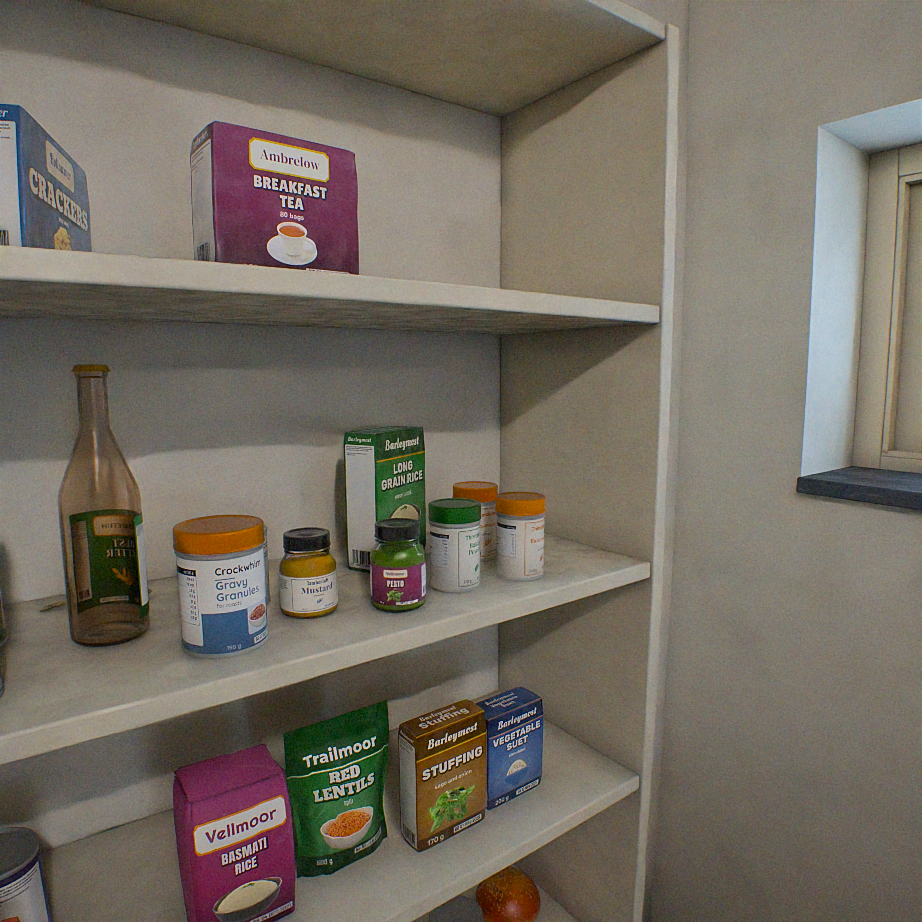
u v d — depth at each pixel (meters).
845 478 1.128
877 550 1.063
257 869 0.609
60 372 0.686
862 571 1.085
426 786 0.726
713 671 1.342
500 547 0.771
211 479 0.797
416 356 0.958
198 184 0.545
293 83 0.803
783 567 1.201
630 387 0.842
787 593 1.198
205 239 0.541
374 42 0.760
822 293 1.142
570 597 0.750
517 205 0.986
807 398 1.146
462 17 0.706
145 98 0.704
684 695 1.406
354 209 0.602
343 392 0.893
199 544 0.536
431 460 0.994
